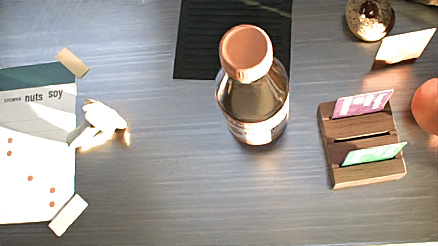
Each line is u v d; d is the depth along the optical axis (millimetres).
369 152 470
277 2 610
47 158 591
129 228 555
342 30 593
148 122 589
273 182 550
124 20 634
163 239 547
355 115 533
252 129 468
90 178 578
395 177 522
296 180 548
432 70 565
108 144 588
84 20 642
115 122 573
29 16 655
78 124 600
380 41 583
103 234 557
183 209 554
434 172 532
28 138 602
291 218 537
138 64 613
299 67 586
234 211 546
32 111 612
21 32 649
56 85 618
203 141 574
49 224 566
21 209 576
